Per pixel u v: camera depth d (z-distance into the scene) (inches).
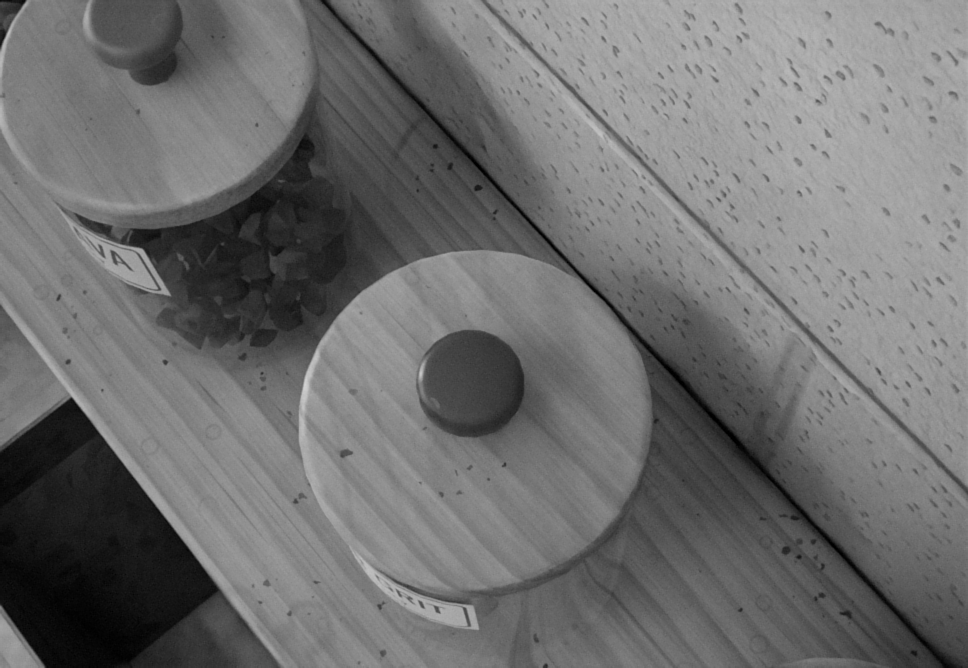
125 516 42.82
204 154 16.47
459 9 18.74
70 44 17.00
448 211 21.90
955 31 10.65
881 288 14.20
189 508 20.48
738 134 14.57
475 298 15.76
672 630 19.68
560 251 21.85
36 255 21.88
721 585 19.87
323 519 20.36
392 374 15.49
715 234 16.67
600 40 15.82
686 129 15.49
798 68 12.80
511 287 15.80
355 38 23.02
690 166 16.02
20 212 22.13
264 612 19.95
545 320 15.65
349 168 22.20
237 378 21.11
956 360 13.89
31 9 17.20
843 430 17.32
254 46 16.91
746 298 17.14
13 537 40.91
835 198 13.78
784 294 16.17
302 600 19.99
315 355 15.65
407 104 22.53
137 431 20.89
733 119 14.45
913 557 18.12
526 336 15.59
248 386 21.06
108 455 41.40
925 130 11.80
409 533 14.92
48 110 16.72
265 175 16.63
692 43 14.12
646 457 15.17
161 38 15.85
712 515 20.20
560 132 18.62
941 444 15.36
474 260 15.93
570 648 19.65
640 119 16.31
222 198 16.43
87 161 16.49
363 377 15.50
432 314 15.71
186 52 16.89
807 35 12.33
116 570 43.63
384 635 19.79
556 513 14.94
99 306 21.56
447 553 14.84
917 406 15.24
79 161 16.49
